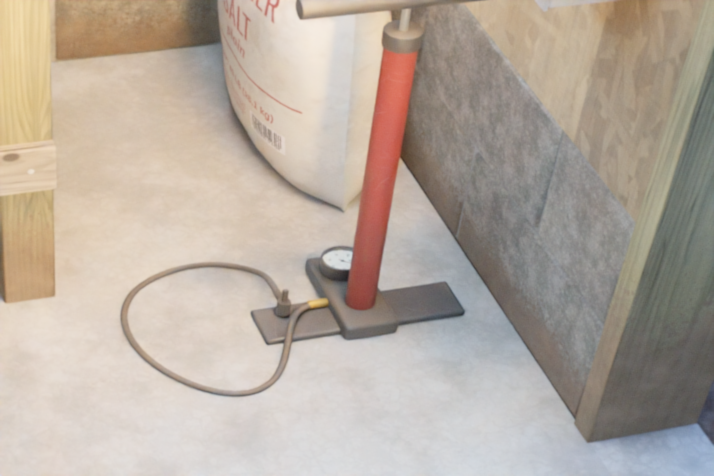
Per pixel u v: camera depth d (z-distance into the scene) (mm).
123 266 2611
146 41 2994
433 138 2708
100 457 2334
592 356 2357
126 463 2330
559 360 2453
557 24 2258
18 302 2539
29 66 2238
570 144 2291
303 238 2686
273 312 2545
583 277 2333
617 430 2414
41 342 2483
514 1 2358
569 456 2396
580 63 2223
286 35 2523
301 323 2533
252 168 2801
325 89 2564
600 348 2321
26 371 2440
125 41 2982
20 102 2276
